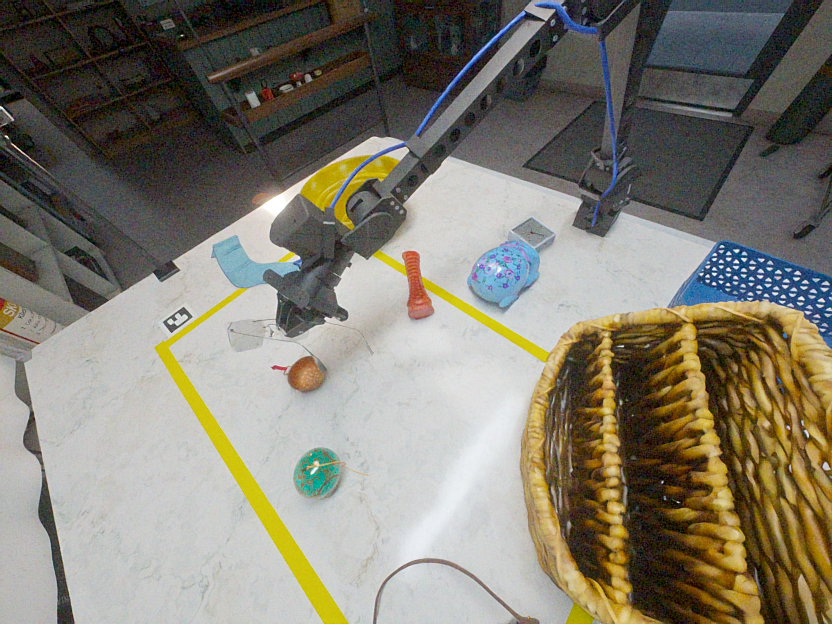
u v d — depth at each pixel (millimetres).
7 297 1172
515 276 600
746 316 334
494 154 2486
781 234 1641
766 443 312
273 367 609
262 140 3113
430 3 2794
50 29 2976
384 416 552
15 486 523
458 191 932
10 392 682
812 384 277
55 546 757
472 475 480
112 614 434
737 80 2271
